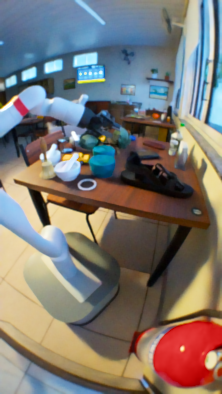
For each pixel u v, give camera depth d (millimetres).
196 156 827
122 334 586
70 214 1405
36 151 774
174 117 2603
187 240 689
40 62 3602
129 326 631
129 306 745
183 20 1174
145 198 472
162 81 3309
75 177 553
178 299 513
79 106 416
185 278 540
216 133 617
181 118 1690
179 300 498
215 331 118
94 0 845
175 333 152
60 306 501
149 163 694
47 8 819
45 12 912
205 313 160
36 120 2045
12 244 1029
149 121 1843
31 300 689
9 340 290
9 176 1961
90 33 2067
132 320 664
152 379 245
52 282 596
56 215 1379
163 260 614
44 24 1288
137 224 1344
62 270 558
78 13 1168
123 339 558
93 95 4086
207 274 371
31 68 3832
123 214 1446
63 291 567
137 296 803
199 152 770
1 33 998
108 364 412
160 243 1170
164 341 150
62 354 430
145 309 725
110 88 3830
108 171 541
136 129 3979
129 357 455
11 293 685
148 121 1835
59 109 385
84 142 716
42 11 858
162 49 2708
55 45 2481
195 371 69
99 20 1453
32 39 1762
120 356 461
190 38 775
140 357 208
